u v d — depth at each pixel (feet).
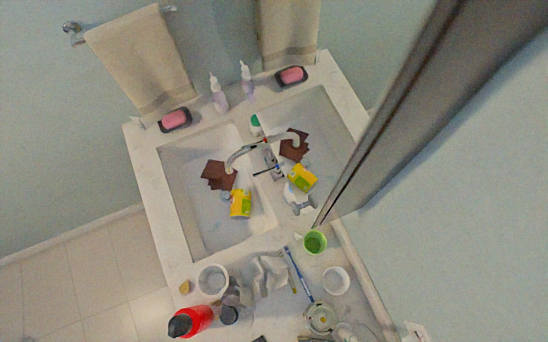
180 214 3.622
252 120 3.492
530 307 1.105
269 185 3.537
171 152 3.960
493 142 0.981
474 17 0.535
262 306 3.098
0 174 3.676
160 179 3.593
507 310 1.215
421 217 1.617
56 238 5.871
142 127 3.742
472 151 1.093
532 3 0.582
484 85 0.919
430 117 0.980
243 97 3.954
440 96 0.841
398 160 1.364
